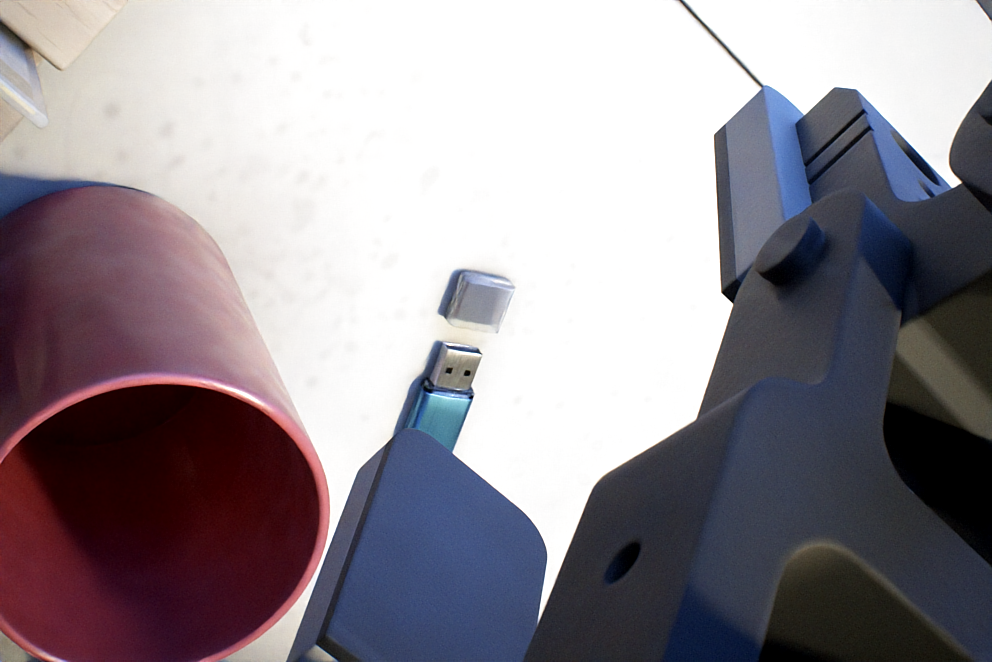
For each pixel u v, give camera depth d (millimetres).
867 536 70
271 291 385
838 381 75
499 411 433
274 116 364
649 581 63
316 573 433
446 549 140
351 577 126
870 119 113
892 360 80
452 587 136
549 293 421
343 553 132
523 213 406
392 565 132
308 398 405
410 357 412
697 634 59
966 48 443
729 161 120
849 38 423
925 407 87
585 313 429
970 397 85
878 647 72
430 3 367
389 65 370
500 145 393
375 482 141
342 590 124
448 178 391
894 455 91
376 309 401
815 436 72
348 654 119
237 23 349
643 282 433
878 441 75
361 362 406
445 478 149
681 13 398
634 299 434
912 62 437
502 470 443
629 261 427
